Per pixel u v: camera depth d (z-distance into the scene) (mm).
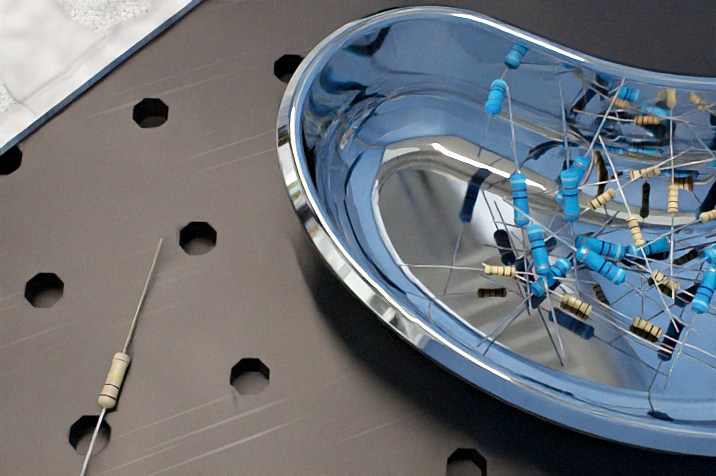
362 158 415
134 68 431
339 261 349
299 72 376
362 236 404
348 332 391
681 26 446
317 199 356
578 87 388
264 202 410
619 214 411
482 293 398
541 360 388
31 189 410
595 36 443
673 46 443
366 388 383
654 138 400
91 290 395
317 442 375
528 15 446
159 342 388
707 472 375
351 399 382
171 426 376
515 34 383
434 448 376
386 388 383
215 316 392
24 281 395
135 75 430
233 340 389
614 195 396
